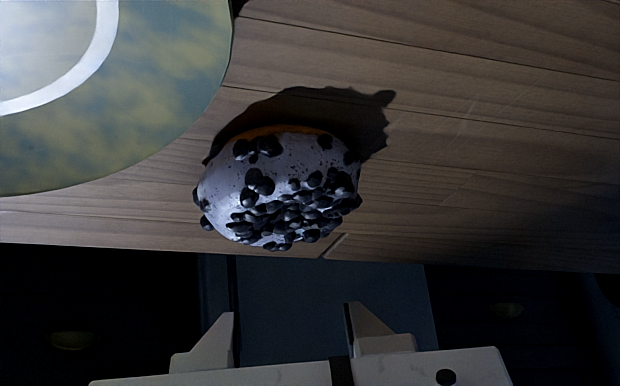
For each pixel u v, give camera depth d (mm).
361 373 237
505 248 511
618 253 543
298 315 1847
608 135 387
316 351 1821
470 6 286
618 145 398
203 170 375
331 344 1844
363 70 315
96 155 316
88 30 267
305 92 325
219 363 254
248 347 1763
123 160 317
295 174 331
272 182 330
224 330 277
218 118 335
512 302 2223
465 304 2158
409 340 258
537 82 337
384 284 1978
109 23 264
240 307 1801
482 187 425
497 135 375
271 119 341
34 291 1729
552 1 289
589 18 300
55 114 304
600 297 2275
